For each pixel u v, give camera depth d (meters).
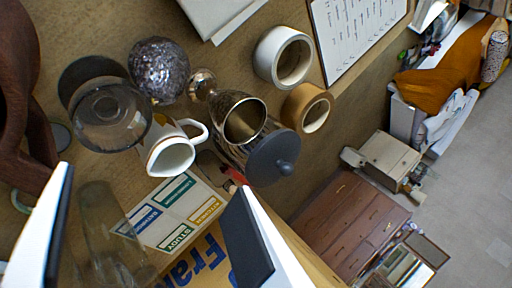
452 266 2.458
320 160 2.584
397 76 2.534
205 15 0.322
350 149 2.697
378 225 2.494
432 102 2.306
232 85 0.444
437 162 2.984
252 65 0.447
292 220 2.856
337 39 0.538
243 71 0.442
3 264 0.318
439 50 2.546
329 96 0.550
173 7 0.319
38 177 0.165
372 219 2.539
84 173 0.364
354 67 0.642
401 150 2.811
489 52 2.392
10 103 0.131
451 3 2.338
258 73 0.452
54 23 0.251
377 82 2.434
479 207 2.601
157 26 0.320
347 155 2.681
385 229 2.426
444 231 2.635
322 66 0.558
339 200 2.744
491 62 2.460
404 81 2.445
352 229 2.564
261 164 0.384
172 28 0.333
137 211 0.463
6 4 0.154
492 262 2.327
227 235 0.094
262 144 0.369
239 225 0.089
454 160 2.919
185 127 0.432
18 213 0.329
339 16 0.504
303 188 2.697
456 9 2.364
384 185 3.064
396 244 2.757
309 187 2.775
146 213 0.479
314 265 0.649
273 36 0.410
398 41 2.268
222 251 0.753
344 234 2.570
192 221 0.577
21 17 0.171
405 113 2.528
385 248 2.590
